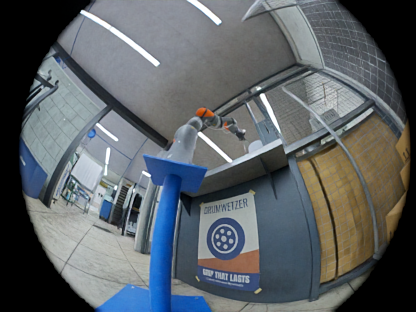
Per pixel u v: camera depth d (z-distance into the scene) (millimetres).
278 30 803
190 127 792
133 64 1216
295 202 501
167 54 1216
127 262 550
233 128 1280
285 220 483
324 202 398
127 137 2528
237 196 787
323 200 409
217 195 914
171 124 2290
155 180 664
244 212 679
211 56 1300
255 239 522
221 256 563
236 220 679
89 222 1134
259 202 655
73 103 738
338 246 187
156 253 311
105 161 3506
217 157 3099
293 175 594
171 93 1766
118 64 1115
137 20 566
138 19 557
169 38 1003
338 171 404
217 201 876
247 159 627
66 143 638
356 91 309
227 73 1514
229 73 1512
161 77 1513
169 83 1617
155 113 2061
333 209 334
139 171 3871
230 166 683
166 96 1802
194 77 1568
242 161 643
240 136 1239
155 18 650
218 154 3005
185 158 641
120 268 366
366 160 237
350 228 180
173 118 2178
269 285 271
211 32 986
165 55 1223
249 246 514
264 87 1290
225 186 900
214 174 759
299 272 234
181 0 462
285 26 637
